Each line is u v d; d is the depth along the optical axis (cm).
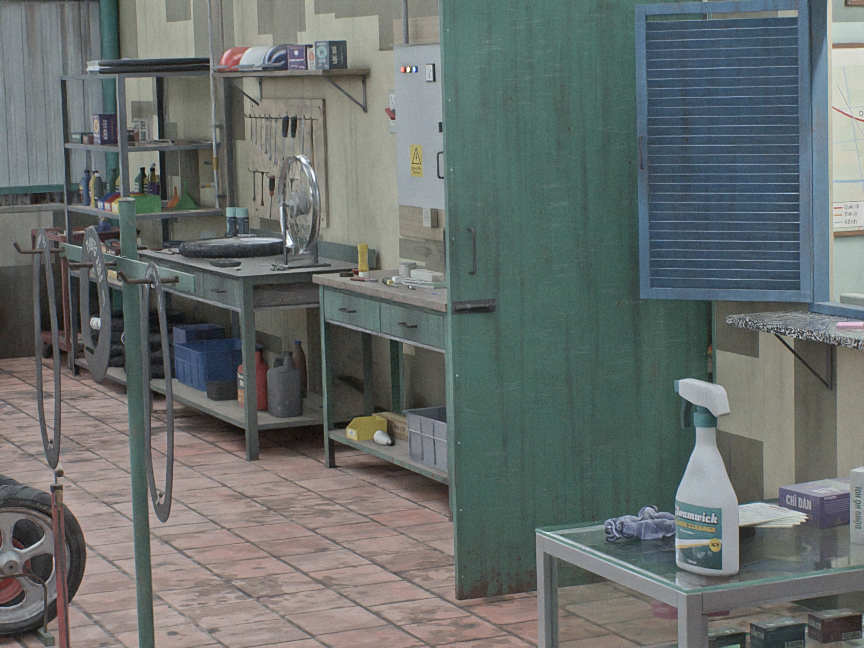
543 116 695.9
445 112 683.2
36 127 1351.2
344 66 984.6
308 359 1083.9
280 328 1118.6
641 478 722.8
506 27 688.0
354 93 1001.6
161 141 1187.5
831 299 675.5
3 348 1348.6
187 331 1133.8
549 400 706.9
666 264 687.2
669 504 727.8
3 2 1337.0
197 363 1077.5
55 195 1361.9
